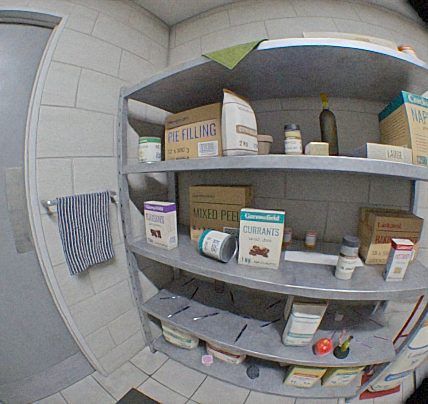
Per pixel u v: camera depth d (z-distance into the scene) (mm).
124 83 780
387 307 484
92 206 641
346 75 381
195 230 848
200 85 656
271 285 474
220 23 784
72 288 611
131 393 559
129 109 842
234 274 542
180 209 1148
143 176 984
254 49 390
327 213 705
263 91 680
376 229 417
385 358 198
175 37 973
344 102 567
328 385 386
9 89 331
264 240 552
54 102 493
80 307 631
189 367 832
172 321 747
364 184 584
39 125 461
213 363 771
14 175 446
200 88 685
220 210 769
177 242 838
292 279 472
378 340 315
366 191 582
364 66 282
